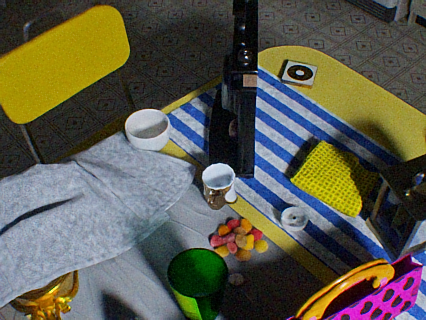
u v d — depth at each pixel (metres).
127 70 2.496
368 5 2.641
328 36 2.608
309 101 1.276
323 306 0.742
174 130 1.232
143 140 1.135
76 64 1.450
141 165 1.173
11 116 1.389
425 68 2.452
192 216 1.093
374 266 0.741
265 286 0.991
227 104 1.063
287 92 1.297
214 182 1.113
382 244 1.020
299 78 1.309
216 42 2.600
